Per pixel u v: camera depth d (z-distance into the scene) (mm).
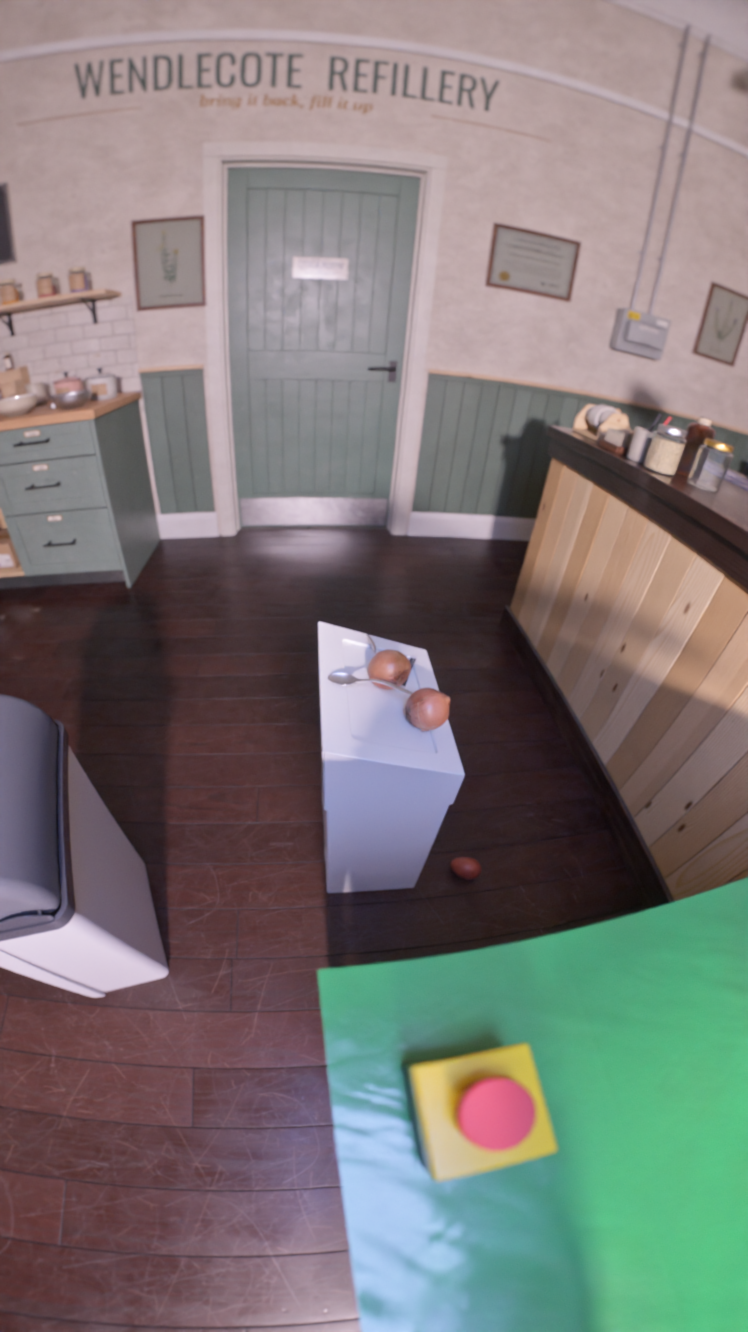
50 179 1193
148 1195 487
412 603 2108
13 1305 288
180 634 1824
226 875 1061
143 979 790
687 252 1618
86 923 532
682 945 295
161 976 815
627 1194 159
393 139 1283
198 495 2412
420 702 729
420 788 730
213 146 1225
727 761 822
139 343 1815
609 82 1057
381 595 2146
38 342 1698
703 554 861
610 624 1244
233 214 1522
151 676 1615
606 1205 156
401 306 1917
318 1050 755
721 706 845
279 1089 684
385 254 1735
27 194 1213
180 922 950
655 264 1679
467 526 2719
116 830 877
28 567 1937
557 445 1414
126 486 1964
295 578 2229
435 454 2397
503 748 1451
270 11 843
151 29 830
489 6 852
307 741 1431
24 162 1111
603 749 1284
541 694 1647
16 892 419
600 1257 132
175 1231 443
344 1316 355
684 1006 256
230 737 1420
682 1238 132
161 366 1913
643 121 1171
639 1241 135
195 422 2131
